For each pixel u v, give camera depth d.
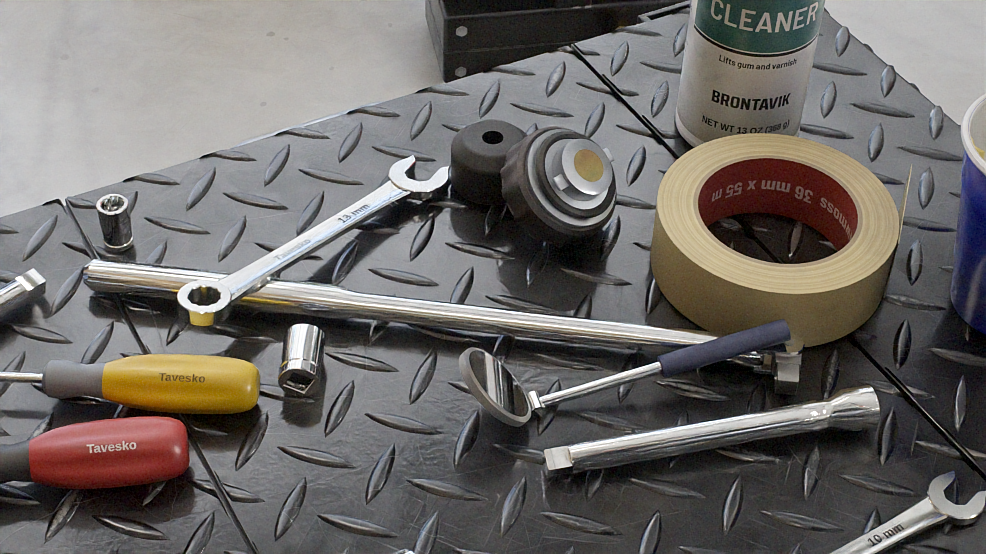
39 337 0.757
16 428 0.718
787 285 0.745
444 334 0.766
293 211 0.828
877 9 1.306
